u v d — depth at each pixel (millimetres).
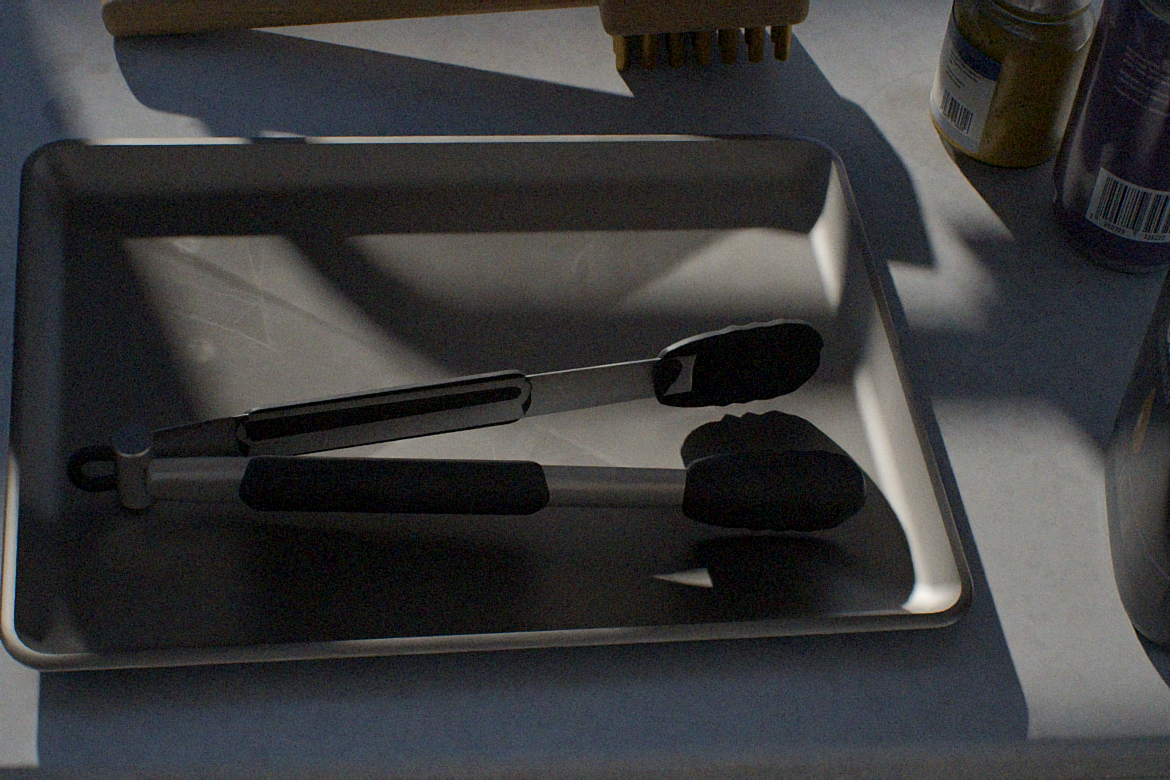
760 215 911
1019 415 855
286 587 756
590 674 750
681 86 963
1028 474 835
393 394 784
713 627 748
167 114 912
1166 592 765
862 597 783
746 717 746
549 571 774
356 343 836
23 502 752
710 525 797
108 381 809
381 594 759
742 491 772
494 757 724
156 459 755
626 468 772
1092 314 898
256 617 747
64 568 751
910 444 819
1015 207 936
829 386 850
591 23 985
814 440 831
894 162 946
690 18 944
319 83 936
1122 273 916
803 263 895
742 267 889
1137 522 776
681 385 823
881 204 927
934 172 945
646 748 733
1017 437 847
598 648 757
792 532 799
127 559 756
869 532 804
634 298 870
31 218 839
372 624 750
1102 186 888
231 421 773
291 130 915
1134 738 760
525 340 848
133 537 763
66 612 739
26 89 912
